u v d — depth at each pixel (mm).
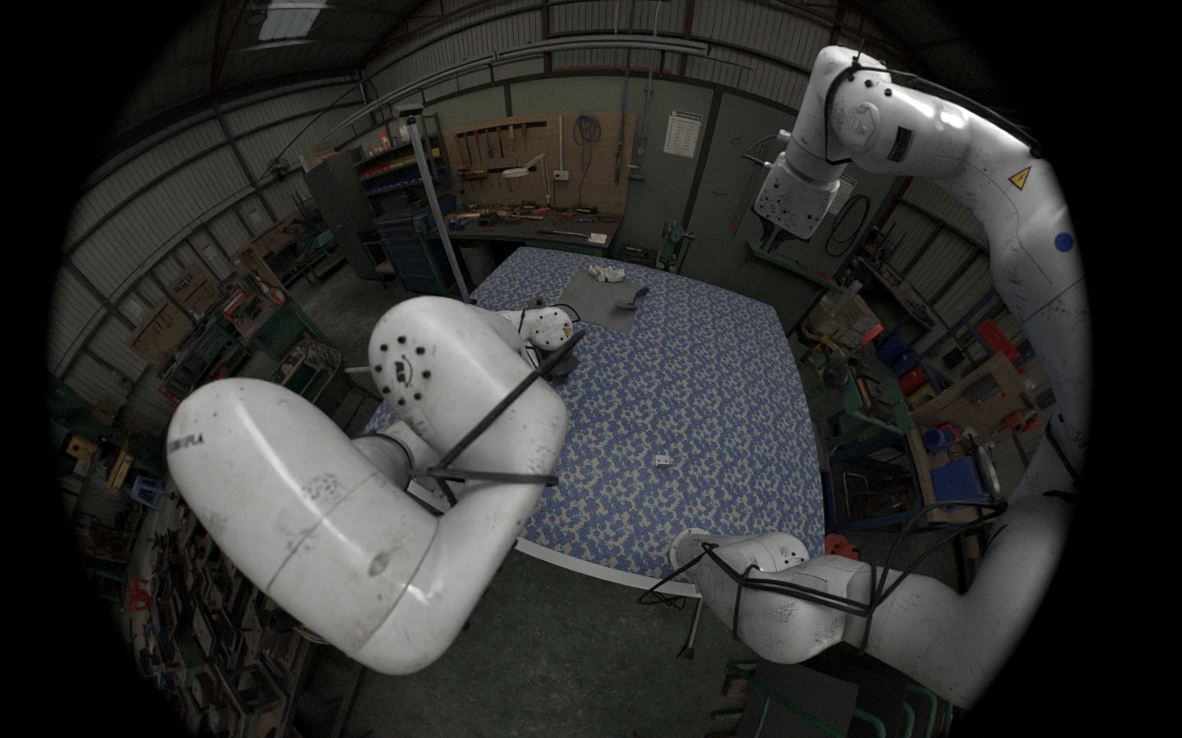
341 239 2195
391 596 53
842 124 66
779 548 201
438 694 538
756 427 617
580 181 1537
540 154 1423
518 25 1796
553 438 124
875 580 71
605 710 543
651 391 700
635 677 657
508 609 897
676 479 544
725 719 384
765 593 130
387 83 2664
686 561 380
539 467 112
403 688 515
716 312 937
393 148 1355
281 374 1100
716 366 758
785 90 1558
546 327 366
